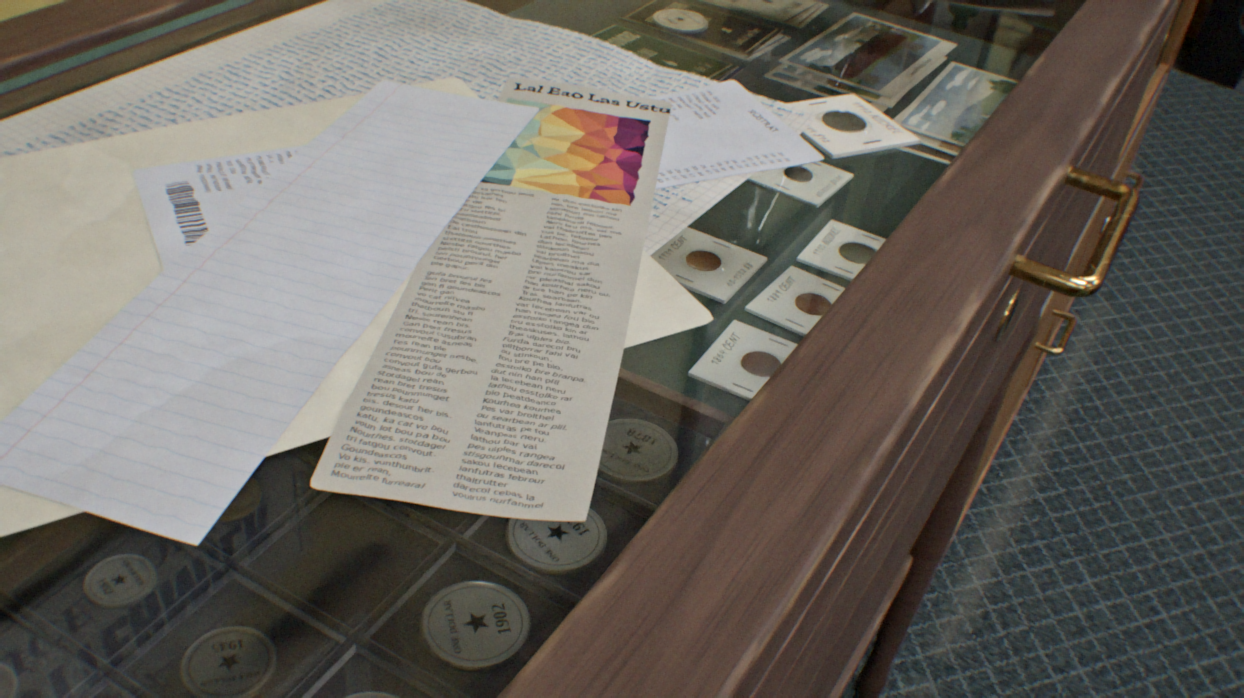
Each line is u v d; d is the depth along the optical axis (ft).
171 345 1.150
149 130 1.506
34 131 1.488
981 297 1.327
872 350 1.219
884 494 1.206
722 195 1.510
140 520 0.963
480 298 1.265
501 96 1.673
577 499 1.027
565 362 1.189
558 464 1.068
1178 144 8.904
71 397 1.076
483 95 1.678
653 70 1.811
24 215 1.318
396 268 1.294
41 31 1.687
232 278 1.248
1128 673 4.612
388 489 1.020
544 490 1.038
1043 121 1.749
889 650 4.189
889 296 1.307
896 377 1.185
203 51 1.731
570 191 1.469
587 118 1.645
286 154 1.486
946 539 3.790
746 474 1.046
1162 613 4.893
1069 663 4.629
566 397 1.148
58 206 1.339
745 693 0.906
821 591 1.067
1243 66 9.853
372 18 1.885
